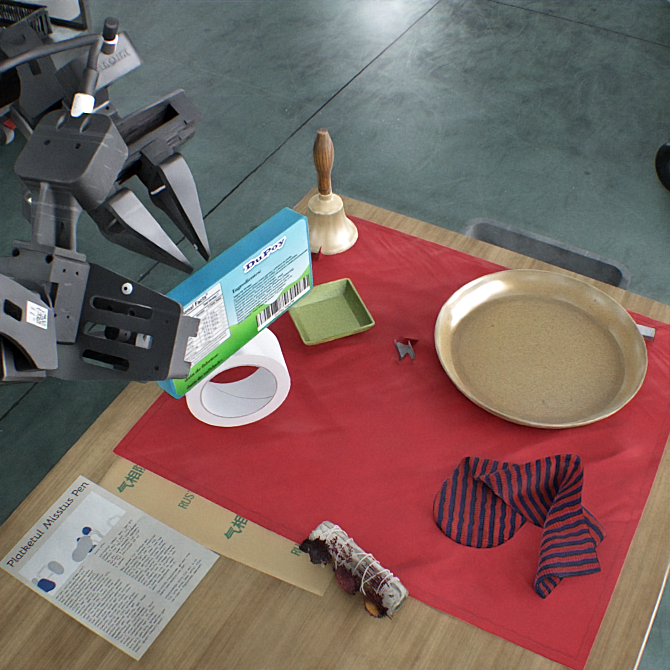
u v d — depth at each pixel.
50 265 0.425
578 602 0.751
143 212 0.593
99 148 0.426
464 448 0.875
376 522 0.814
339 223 1.078
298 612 0.749
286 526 0.811
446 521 0.810
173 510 0.824
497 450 0.872
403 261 1.078
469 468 0.853
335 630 0.737
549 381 0.927
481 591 0.761
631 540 0.795
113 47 0.513
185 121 0.629
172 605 0.752
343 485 0.843
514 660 0.715
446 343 0.962
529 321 0.992
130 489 0.840
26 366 0.396
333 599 0.758
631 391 0.898
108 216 0.606
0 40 0.592
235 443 0.880
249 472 0.855
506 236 1.577
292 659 0.718
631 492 0.834
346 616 0.747
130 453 0.870
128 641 0.727
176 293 0.575
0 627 0.732
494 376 0.932
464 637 0.731
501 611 0.747
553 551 0.770
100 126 0.433
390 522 0.814
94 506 0.825
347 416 0.905
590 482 0.843
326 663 0.715
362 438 0.884
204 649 0.724
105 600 0.754
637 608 0.746
